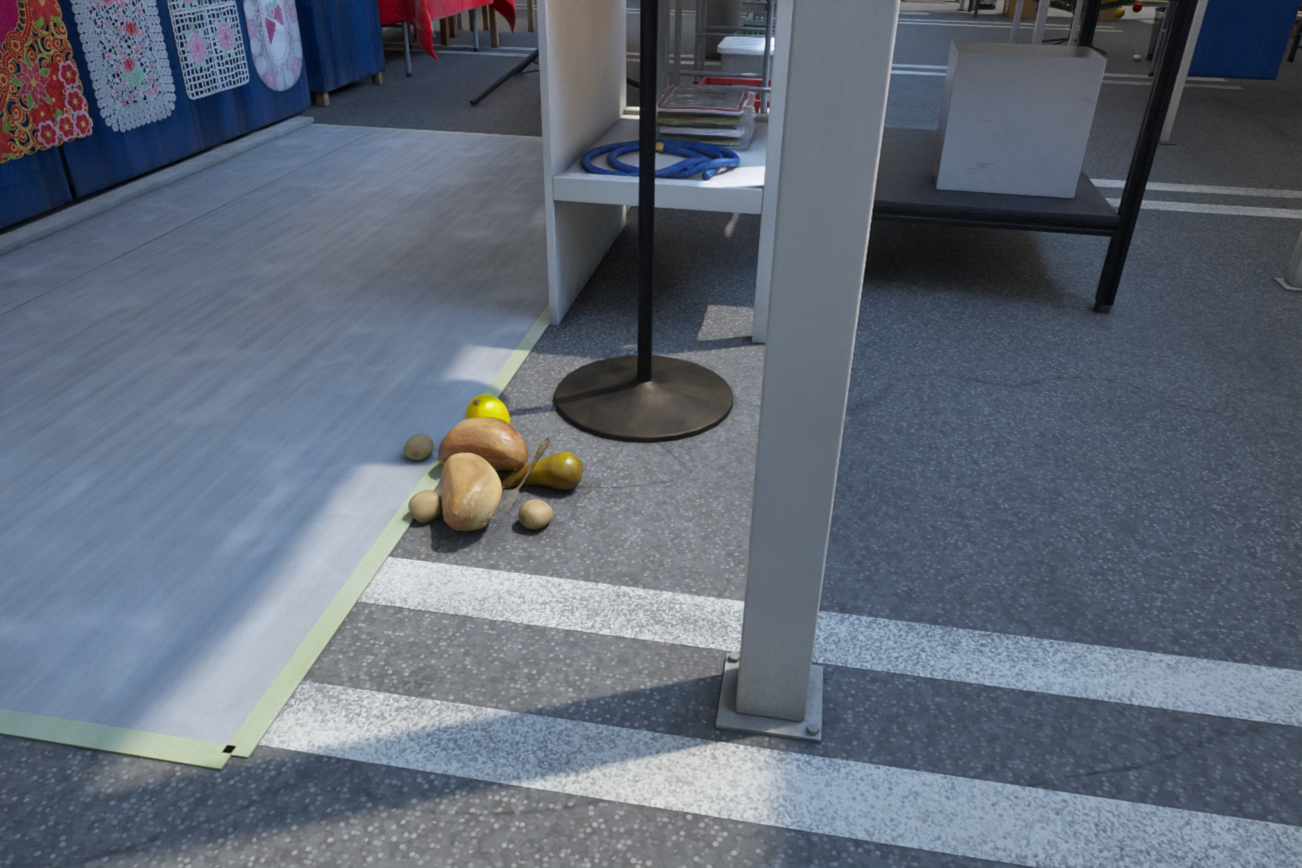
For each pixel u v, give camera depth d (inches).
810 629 40.01
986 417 68.94
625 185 75.02
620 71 96.80
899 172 94.53
